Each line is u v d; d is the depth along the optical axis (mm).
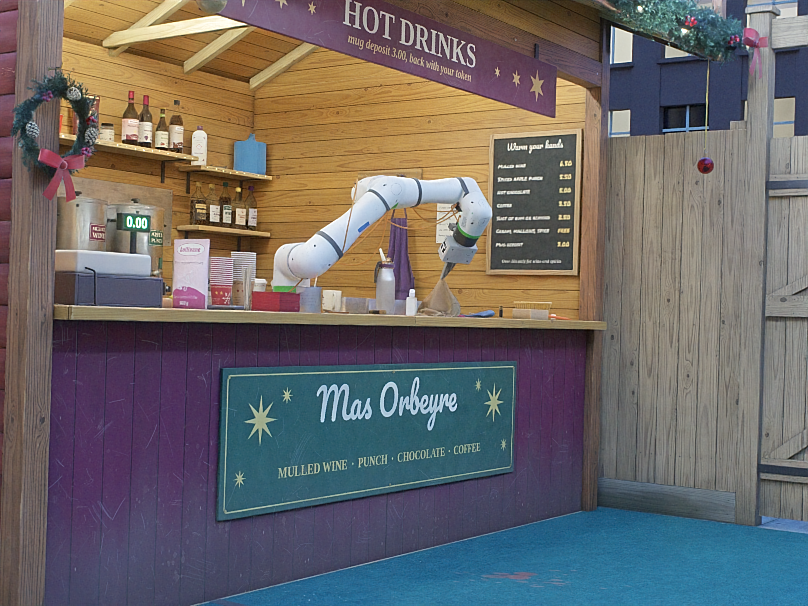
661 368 6114
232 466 4057
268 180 7442
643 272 6184
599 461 6300
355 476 4601
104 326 3617
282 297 4136
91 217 6058
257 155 7281
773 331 5815
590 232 6148
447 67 4954
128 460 3704
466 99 6629
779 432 5787
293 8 4177
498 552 4985
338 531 4545
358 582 4348
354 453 4593
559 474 5941
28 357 3350
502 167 6468
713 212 5977
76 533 3548
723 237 5945
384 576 4461
